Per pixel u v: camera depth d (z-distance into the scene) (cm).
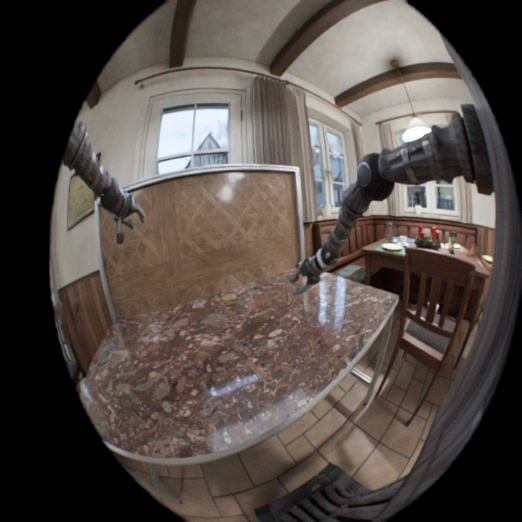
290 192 105.1
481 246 68.3
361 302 59.4
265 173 93.0
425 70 42.5
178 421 17.7
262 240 97.2
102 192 13.6
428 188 149.2
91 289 41.5
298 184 105.5
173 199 64.2
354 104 174.7
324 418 71.1
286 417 23.2
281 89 111.5
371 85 112.9
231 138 105.8
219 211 80.1
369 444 44.5
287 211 105.4
